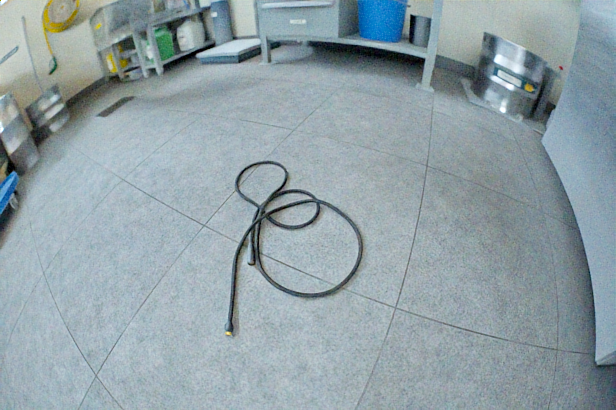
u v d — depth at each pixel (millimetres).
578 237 395
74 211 516
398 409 245
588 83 296
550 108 996
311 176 567
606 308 176
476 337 300
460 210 486
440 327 323
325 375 290
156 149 693
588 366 163
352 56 1372
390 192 527
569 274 332
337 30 951
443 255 413
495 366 257
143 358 286
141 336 312
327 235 455
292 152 634
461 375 262
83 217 498
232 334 331
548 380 198
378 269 403
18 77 749
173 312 349
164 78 1349
